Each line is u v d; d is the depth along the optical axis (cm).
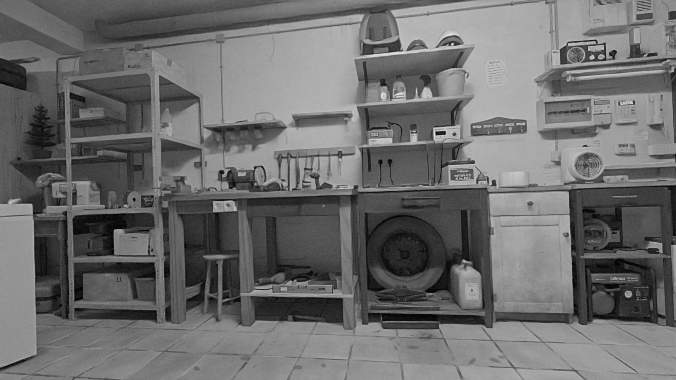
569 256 175.9
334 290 189.6
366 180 235.7
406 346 157.8
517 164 219.3
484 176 211.6
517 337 163.5
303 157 243.4
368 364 142.0
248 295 189.5
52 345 173.1
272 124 234.3
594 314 183.2
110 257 206.3
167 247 215.2
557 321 181.8
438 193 180.2
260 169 227.0
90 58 215.8
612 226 197.0
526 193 179.6
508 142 220.3
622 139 209.3
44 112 281.1
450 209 179.1
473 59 224.4
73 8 242.2
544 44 217.1
